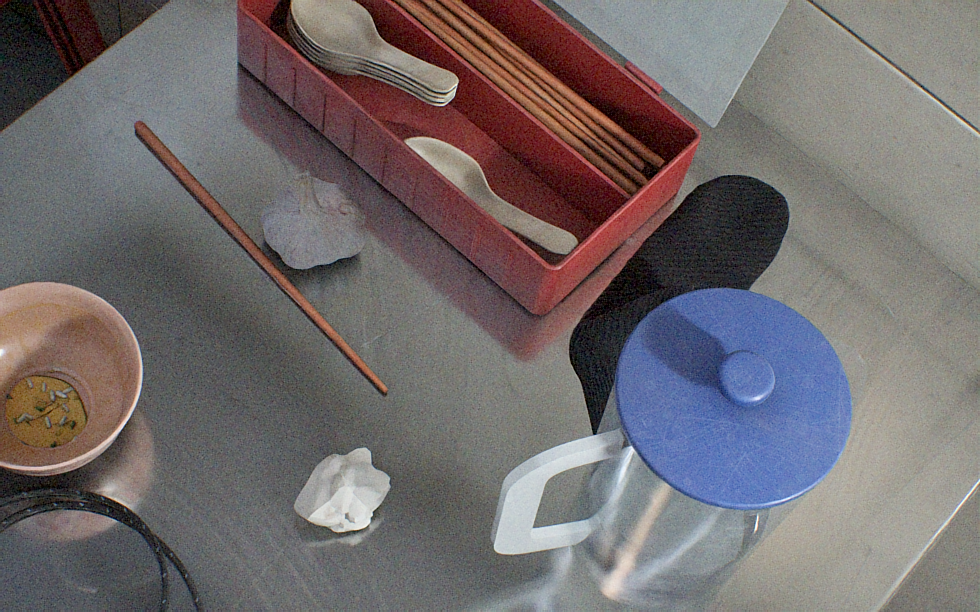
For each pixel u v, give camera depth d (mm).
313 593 962
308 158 1090
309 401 1015
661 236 1091
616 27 1168
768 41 1112
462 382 1033
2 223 1042
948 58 1006
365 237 1042
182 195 1067
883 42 1037
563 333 1056
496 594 975
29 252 1035
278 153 1089
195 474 985
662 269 1080
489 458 1013
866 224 1121
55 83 1974
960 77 1010
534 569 985
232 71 1113
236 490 984
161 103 1095
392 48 1084
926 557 1400
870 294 1097
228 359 1020
